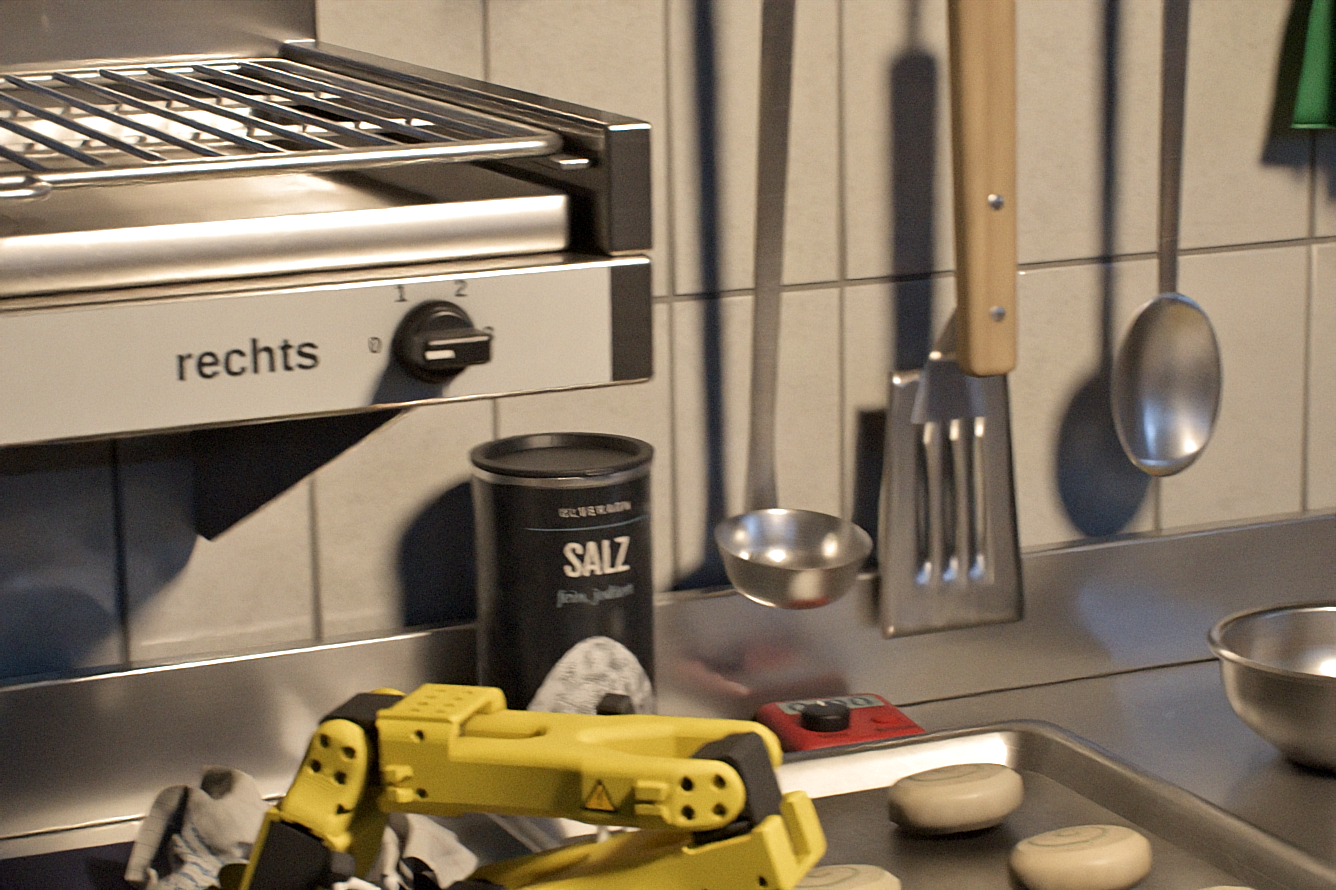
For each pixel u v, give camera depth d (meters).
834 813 1.695
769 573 1.738
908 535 1.850
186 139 1.256
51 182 1.171
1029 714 1.865
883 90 1.841
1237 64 1.933
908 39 1.841
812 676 1.856
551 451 1.737
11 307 1.155
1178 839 1.640
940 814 1.639
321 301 1.198
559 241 1.254
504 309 1.228
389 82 1.444
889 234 1.859
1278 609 1.839
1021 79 1.876
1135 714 1.862
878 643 1.870
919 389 1.839
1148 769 1.764
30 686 1.671
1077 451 1.936
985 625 1.879
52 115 1.345
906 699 1.884
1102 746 1.805
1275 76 1.945
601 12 1.763
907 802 1.645
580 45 1.761
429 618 1.786
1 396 1.156
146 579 1.717
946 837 1.656
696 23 1.787
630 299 1.248
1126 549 1.927
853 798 1.718
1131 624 1.938
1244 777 1.749
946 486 1.904
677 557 1.844
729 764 1.125
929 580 1.860
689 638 1.820
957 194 1.783
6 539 1.682
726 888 1.124
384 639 1.746
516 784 1.139
